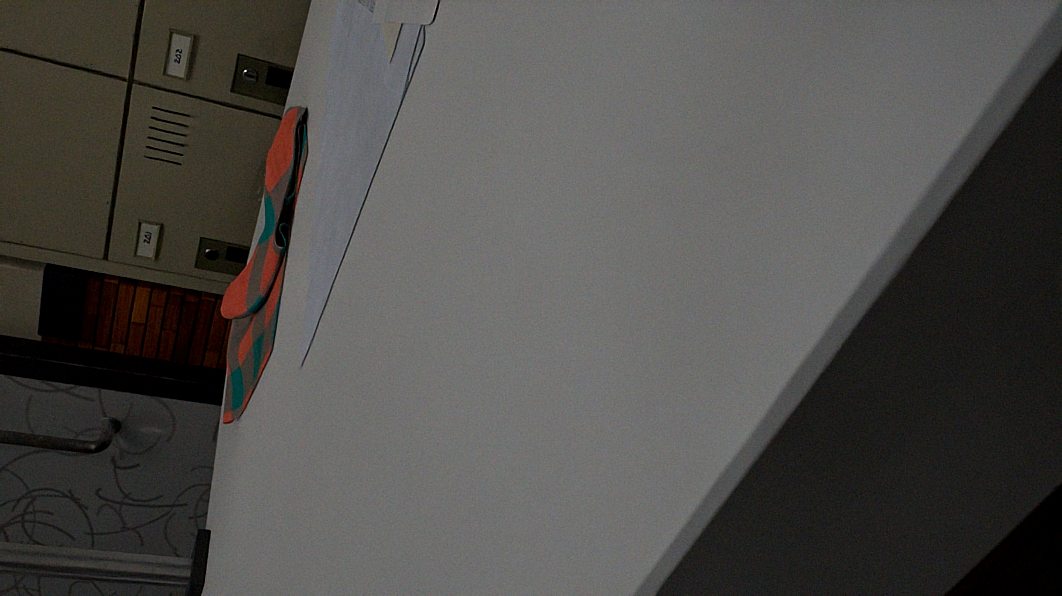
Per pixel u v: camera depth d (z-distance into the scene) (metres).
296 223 0.639
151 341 1.396
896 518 0.134
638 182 0.141
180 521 1.508
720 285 0.114
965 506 0.135
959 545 0.142
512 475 0.167
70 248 1.261
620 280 0.141
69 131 1.162
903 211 0.086
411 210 0.292
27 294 1.317
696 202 0.123
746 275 0.109
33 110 1.138
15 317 1.336
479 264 0.212
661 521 0.116
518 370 0.175
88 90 1.135
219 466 0.911
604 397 0.138
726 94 0.121
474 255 0.217
